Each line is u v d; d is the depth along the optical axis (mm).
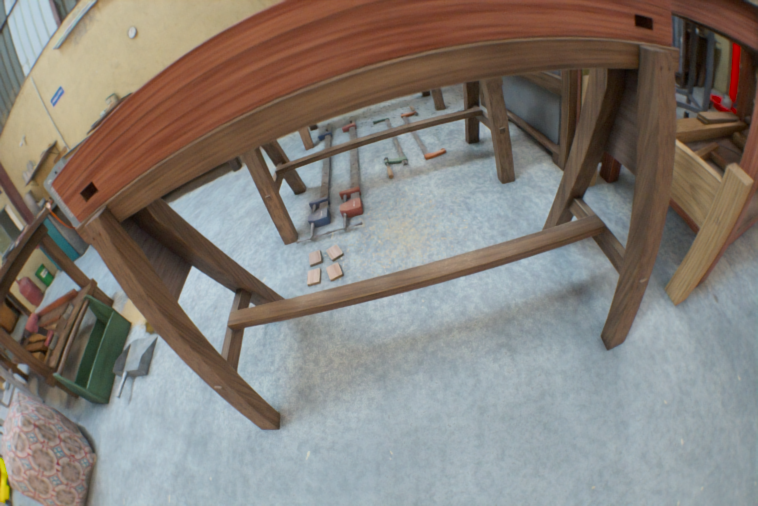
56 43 1052
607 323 494
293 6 207
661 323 464
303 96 273
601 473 325
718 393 251
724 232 270
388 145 1490
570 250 722
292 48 239
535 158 1065
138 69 1707
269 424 602
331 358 732
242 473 542
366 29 232
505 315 667
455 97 1779
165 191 328
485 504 383
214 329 927
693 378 327
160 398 762
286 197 1419
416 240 942
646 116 256
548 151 1075
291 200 1380
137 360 922
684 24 779
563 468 373
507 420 494
